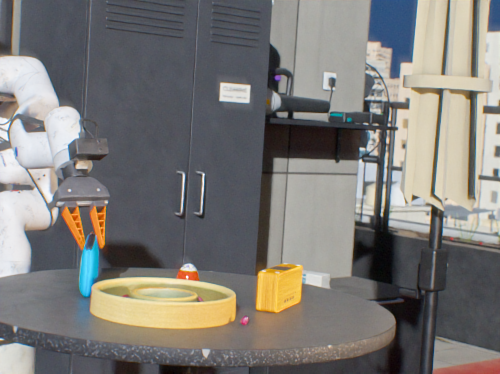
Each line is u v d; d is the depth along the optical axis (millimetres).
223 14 4271
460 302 7082
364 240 7715
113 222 4002
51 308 1836
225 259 4398
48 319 1742
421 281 3339
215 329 1751
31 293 1966
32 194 2569
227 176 4364
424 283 3330
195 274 2018
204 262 4322
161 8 4062
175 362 1595
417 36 3266
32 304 1860
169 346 1602
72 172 2113
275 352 1633
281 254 5316
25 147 2186
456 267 7106
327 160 5474
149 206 4109
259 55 4422
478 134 3242
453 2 3196
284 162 5269
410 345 5174
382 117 5353
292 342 1691
